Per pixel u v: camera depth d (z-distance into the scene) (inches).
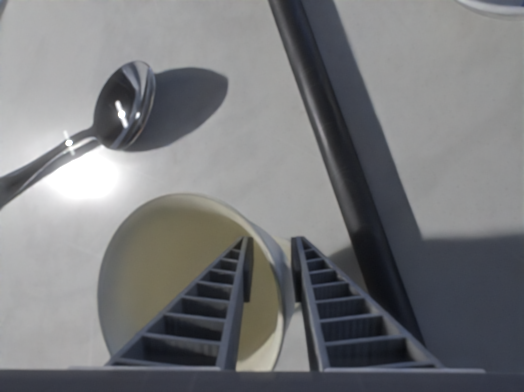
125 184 10.64
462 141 7.44
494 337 7.14
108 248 6.61
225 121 9.48
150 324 3.80
